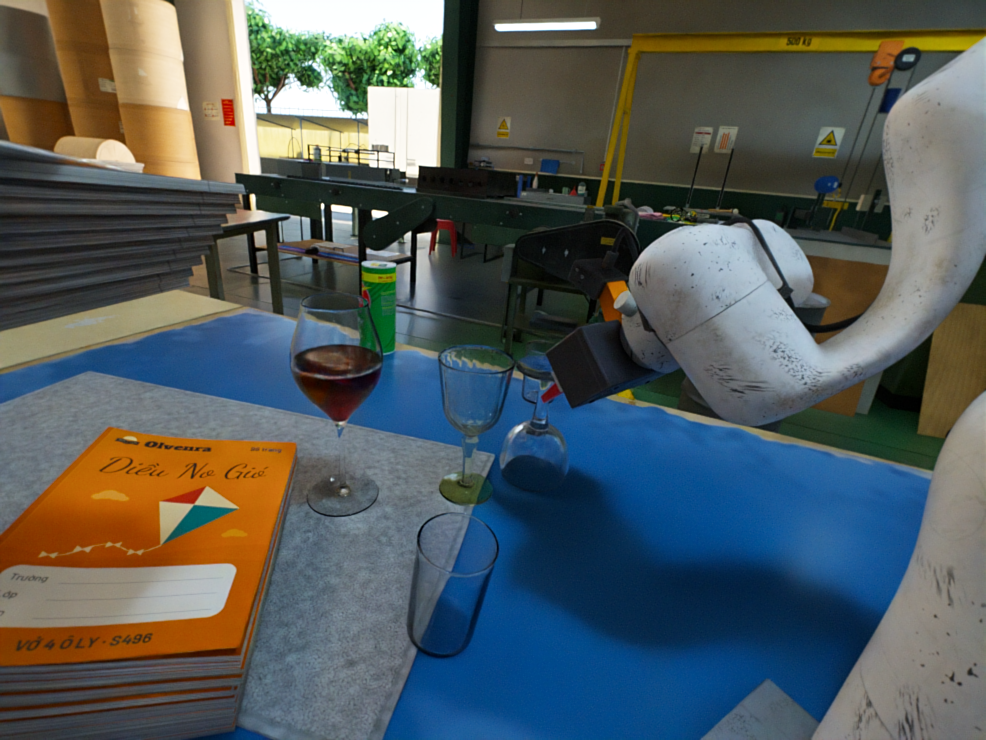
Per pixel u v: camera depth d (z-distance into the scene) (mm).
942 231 246
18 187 130
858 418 2685
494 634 401
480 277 5363
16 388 715
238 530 376
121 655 274
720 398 306
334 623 394
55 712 276
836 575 498
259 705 331
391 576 444
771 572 494
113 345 892
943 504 172
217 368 837
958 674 166
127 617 296
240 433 646
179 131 7972
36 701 273
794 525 568
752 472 668
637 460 672
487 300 4439
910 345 256
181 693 291
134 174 168
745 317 284
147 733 300
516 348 3289
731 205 6114
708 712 356
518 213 3325
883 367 265
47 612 290
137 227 182
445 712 341
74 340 899
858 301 2645
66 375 767
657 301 308
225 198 230
